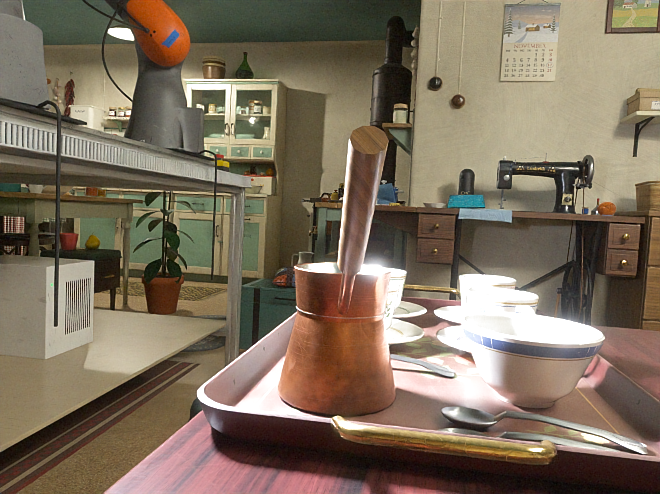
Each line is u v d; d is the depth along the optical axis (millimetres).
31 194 2708
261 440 269
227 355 2194
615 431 306
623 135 2519
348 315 312
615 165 2533
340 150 5058
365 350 314
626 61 2499
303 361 317
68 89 5518
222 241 4807
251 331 2511
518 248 2641
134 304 3678
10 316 1580
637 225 2111
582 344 311
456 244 2331
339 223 3387
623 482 239
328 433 259
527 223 2627
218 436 282
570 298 2358
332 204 2847
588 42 2527
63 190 2990
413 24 4444
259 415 263
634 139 2505
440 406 332
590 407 344
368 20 4404
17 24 920
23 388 1323
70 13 4593
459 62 2649
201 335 1955
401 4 4037
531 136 2601
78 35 5196
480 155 2653
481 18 2617
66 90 5603
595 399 361
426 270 2737
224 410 267
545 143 2590
